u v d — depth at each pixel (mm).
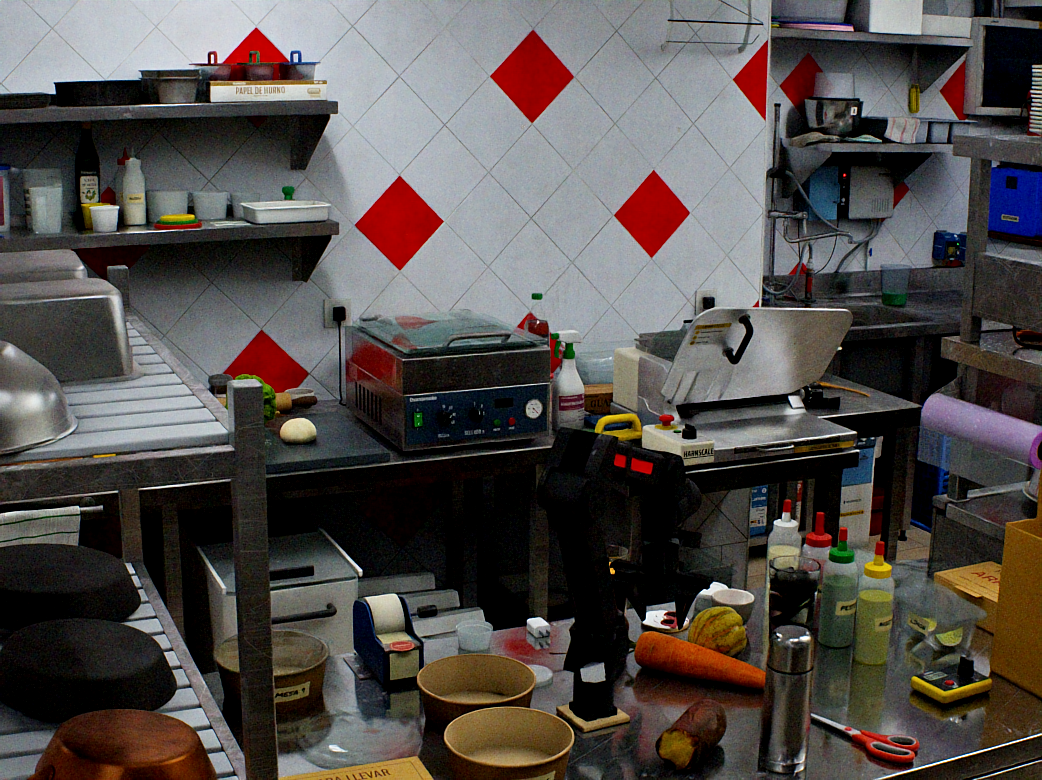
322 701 2151
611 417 3689
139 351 1803
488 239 4354
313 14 3994
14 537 3167
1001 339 2692
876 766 1946
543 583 3845
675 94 4504
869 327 5330
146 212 3914
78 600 1914
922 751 1987
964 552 2693
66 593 1908
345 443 3643
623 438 3692
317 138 3885
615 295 4568
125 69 3818
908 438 5534
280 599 3374
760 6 4561
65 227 3726
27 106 3446
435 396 3610
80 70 3770
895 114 6012
